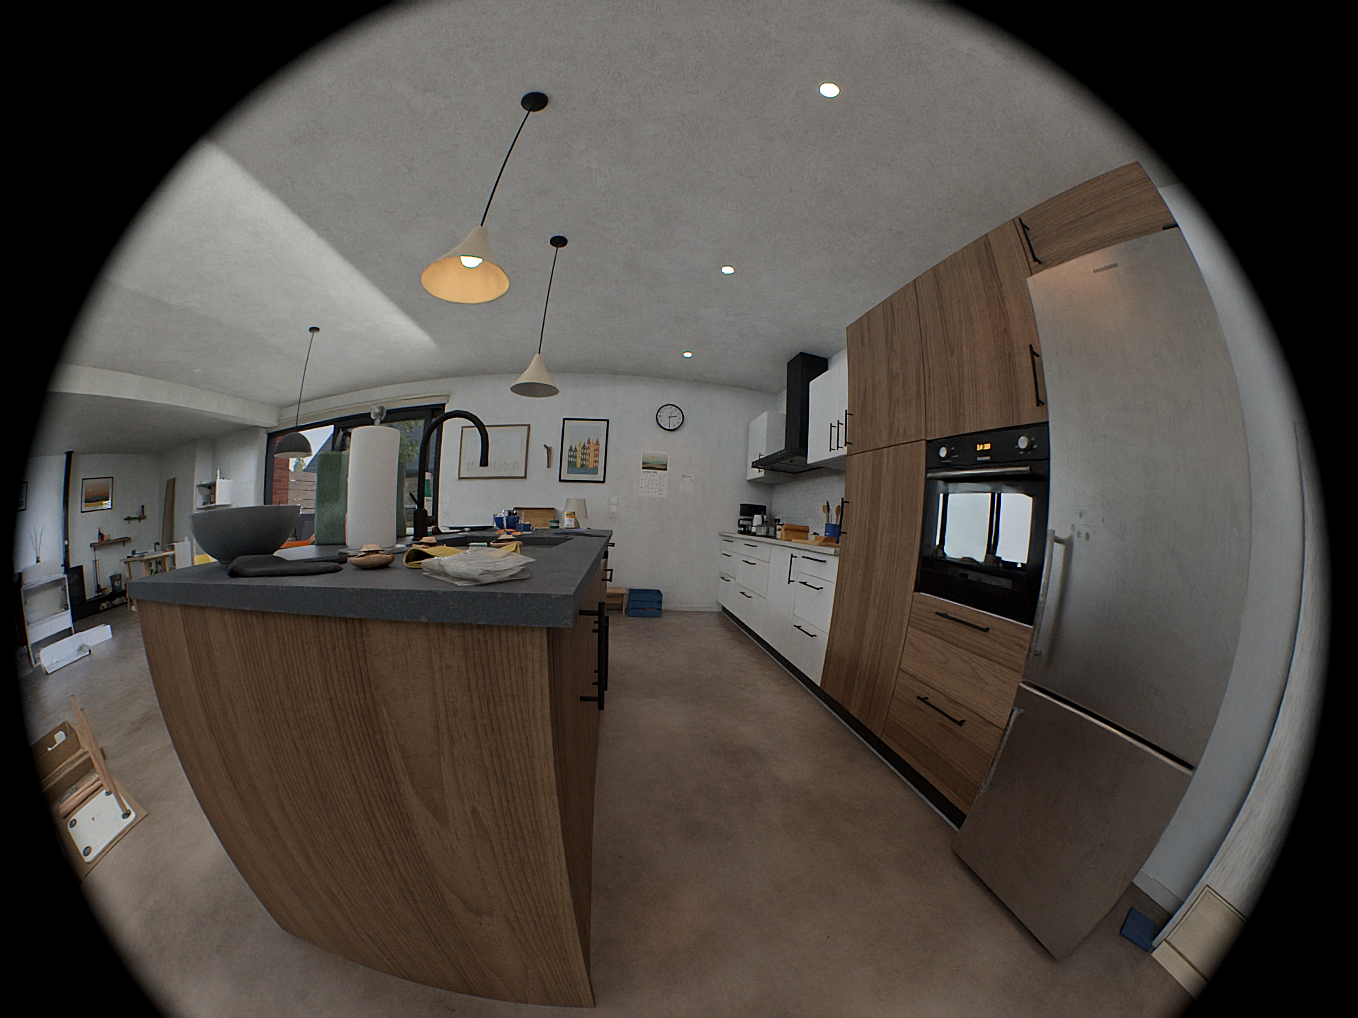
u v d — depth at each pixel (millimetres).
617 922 764
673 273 1855
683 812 1227
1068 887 430
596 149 836
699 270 1807
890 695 1447
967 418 997
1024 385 730
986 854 742
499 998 478
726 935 735
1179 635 309
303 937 397
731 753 1615
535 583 369
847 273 1591
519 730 356
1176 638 317
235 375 1735
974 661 1017
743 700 2158
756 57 333
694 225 1381
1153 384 287
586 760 817
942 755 1103
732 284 1932
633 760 1527
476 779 362
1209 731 193
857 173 818
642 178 1037
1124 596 464
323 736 325
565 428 3756
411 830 365
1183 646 296
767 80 435
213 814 311
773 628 2759
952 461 1100
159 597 228
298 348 1863
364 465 521
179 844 346
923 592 1325
